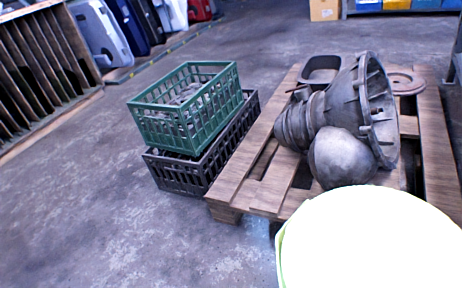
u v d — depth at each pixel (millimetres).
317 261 476
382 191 566
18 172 1651
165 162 1180
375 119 960
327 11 2877
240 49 2675
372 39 2258
